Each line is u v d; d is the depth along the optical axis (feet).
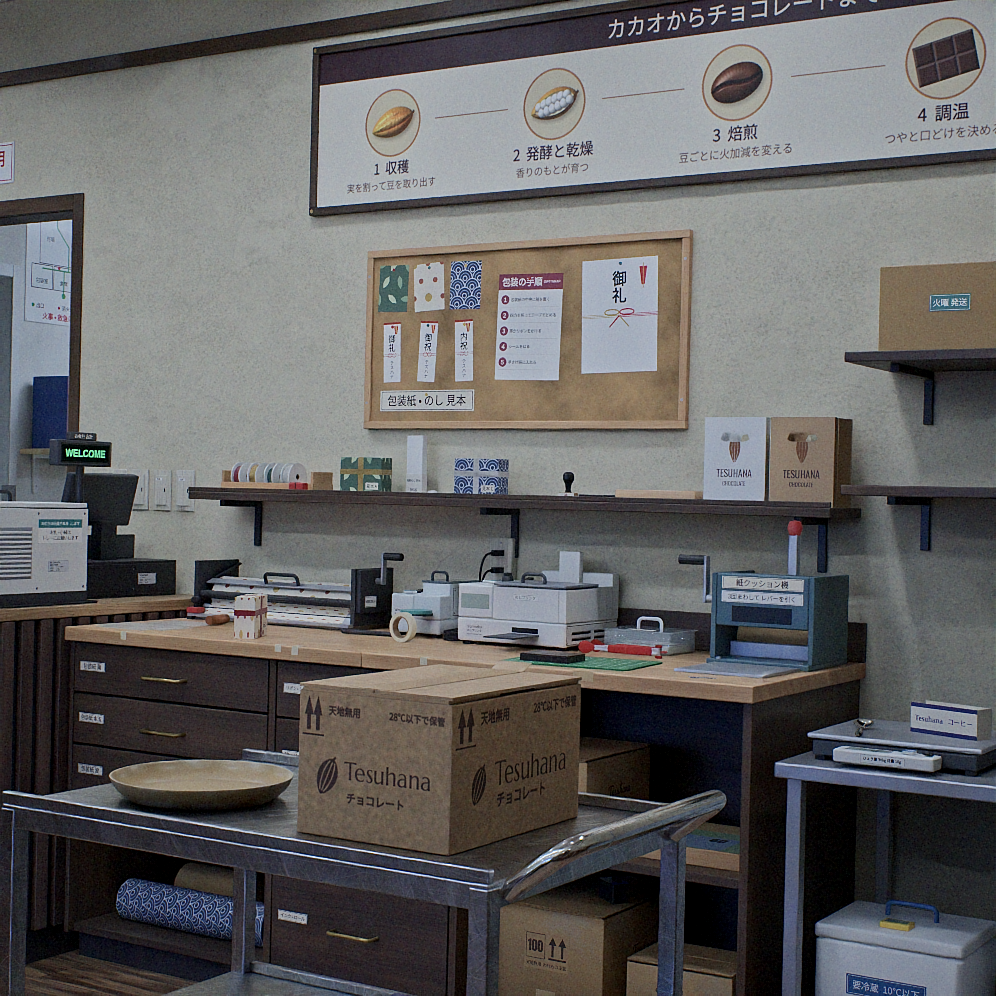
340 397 15.175
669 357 13.405
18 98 17.389
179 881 14.595
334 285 15.219
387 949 12.366
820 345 12.781
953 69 12.211
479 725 6.428
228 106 15.894
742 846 10.892
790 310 12.910
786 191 12.934
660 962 7.135
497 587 13.144
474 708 6.394
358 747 6.493
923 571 12.350
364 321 15.039
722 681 11.021
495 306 14.268
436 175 14.584
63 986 13.341
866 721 11.317
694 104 13.296
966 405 12.192
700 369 13.305
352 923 12.536
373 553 14.970
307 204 15.388
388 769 6.418
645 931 12.343
